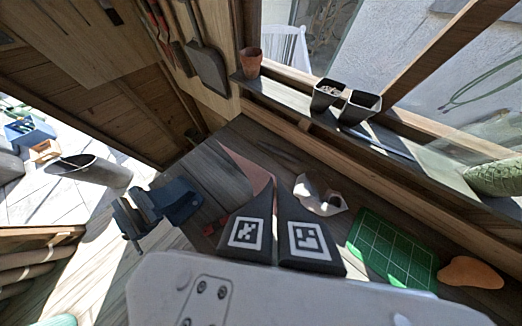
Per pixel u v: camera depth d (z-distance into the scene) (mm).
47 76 629
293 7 1506
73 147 1675
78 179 1071
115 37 671
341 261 53
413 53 1158
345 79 1621
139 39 739
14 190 1390
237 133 599
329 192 436
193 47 494
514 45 872
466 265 315
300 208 82
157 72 949
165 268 52
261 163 516
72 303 944
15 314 920
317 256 55
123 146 1007
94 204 1306
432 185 382
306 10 2193
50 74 632
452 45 198
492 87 1024
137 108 984
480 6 168
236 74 461
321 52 2987
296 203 87
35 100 608
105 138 892
